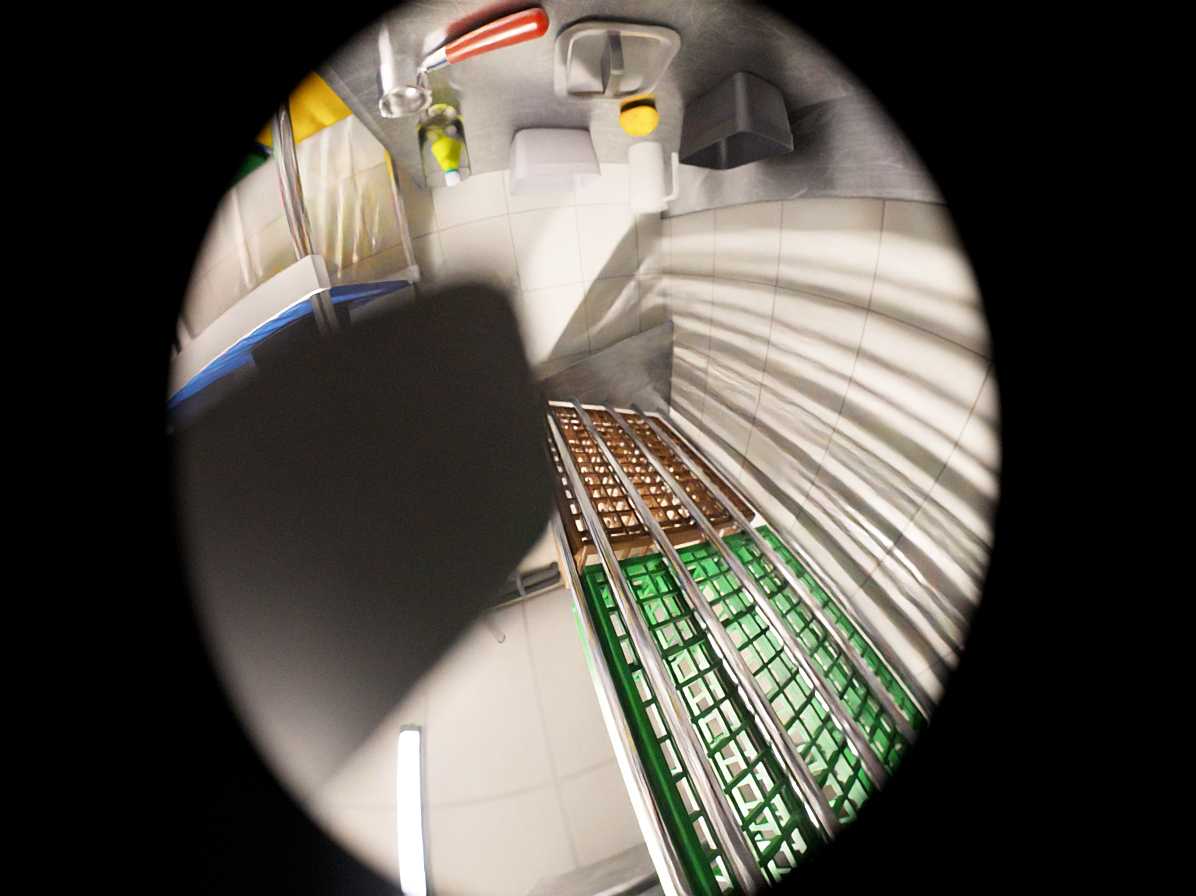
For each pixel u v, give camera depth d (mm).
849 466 360
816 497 444
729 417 679
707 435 796
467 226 566
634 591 340
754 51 146
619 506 1243
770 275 434
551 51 177
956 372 157
